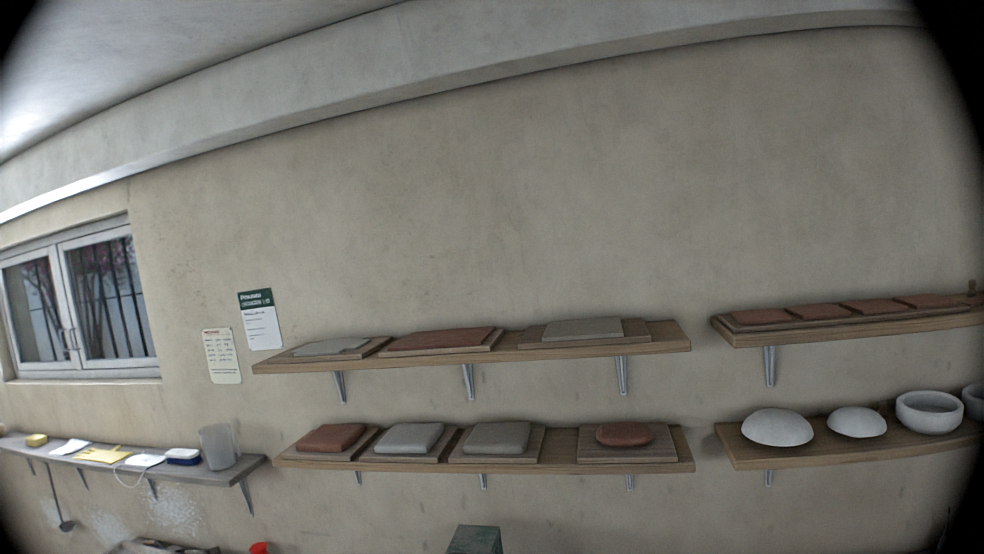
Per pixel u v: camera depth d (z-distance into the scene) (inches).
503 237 51.04
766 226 44.06
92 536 82.77
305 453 53.22
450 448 51.32
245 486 67.25
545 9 40.55
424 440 50.71
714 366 47.56
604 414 51.45
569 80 46.56
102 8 33.49
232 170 58.68
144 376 73.74
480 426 52.46
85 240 72.94
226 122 51.03
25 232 72.96
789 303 44.62
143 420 71.30
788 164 42.56
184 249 62.91
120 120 55.30
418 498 59.63
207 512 70.91
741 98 42.68
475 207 51.29
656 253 47.24
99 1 32.31
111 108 55.46
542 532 55.89
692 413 48.93
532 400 53.35
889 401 43.27
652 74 44.44
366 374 58.48
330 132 54.25
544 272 50.53
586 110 46.65
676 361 48.50
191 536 73.23
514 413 54.20
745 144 43.32
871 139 40.03
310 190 56.19
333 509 63.65
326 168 55.15
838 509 46.29
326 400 60.73
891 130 39.33
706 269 46.23
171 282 64.56
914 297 38.26
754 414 43.82
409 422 58.04
